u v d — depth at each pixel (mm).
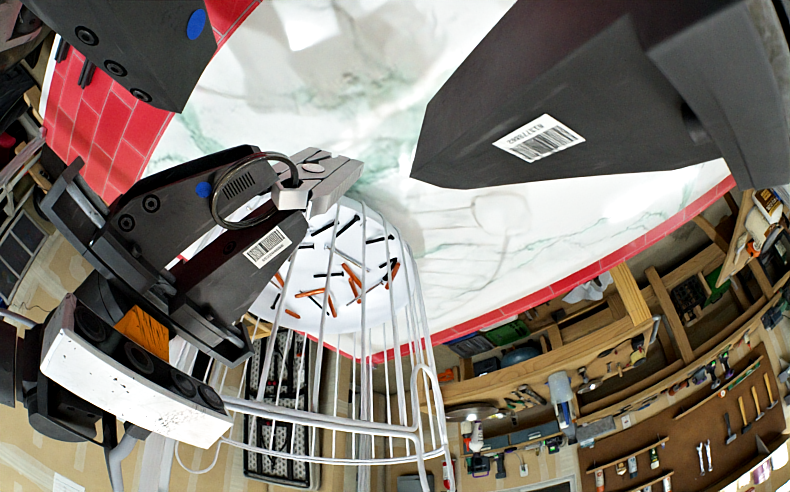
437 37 296
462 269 568
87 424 99
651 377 1374
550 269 570
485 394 887
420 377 1057
